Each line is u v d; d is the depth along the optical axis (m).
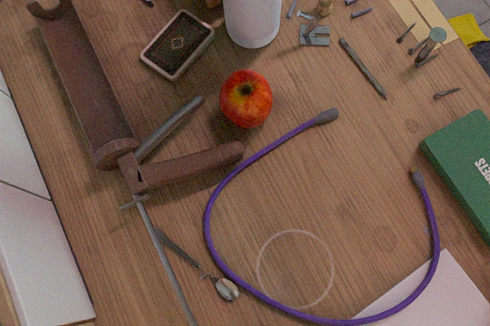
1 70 0.574
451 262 0.496
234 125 0.551
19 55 0.580
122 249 0.510
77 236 0.514
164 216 0.520
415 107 0.555
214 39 0.584
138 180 0.492
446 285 0.489
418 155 0.538
